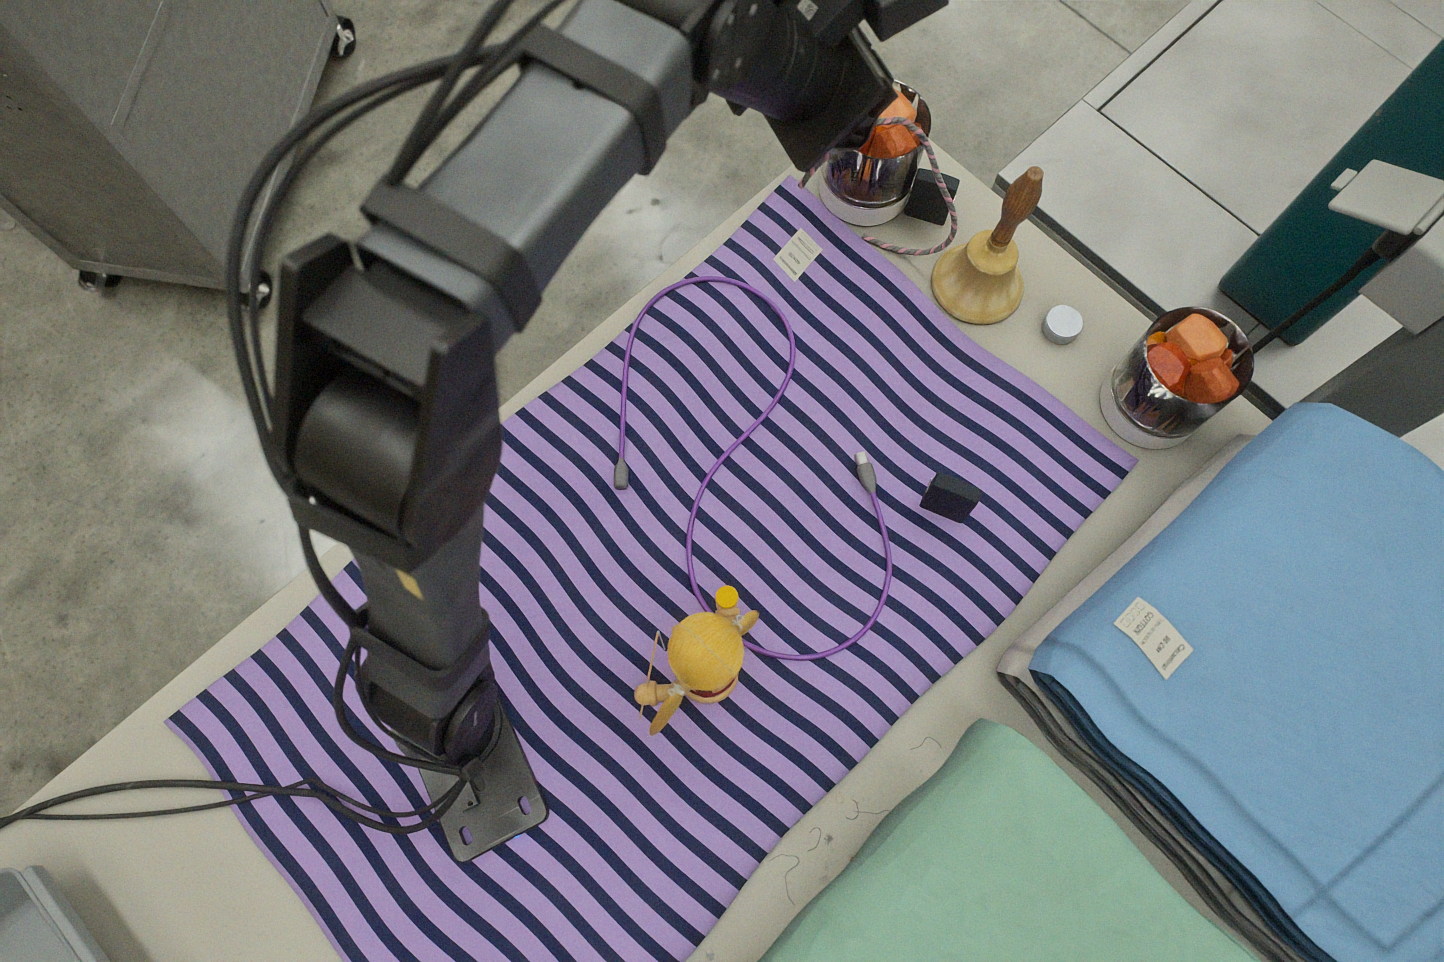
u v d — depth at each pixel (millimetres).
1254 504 675
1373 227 824
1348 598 646
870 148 848
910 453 841
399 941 722
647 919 726
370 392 429
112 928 728
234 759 761
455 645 567
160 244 1684
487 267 394
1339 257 869
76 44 1321
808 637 792
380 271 409
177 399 1833
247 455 1799
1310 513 666
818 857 744
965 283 860
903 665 784
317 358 422
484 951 720
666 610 798
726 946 725
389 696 634
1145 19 2107
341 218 1953
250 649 791
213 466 1793
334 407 424
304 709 773
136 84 1444
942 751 768
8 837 747
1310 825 607
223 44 1639
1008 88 2052
